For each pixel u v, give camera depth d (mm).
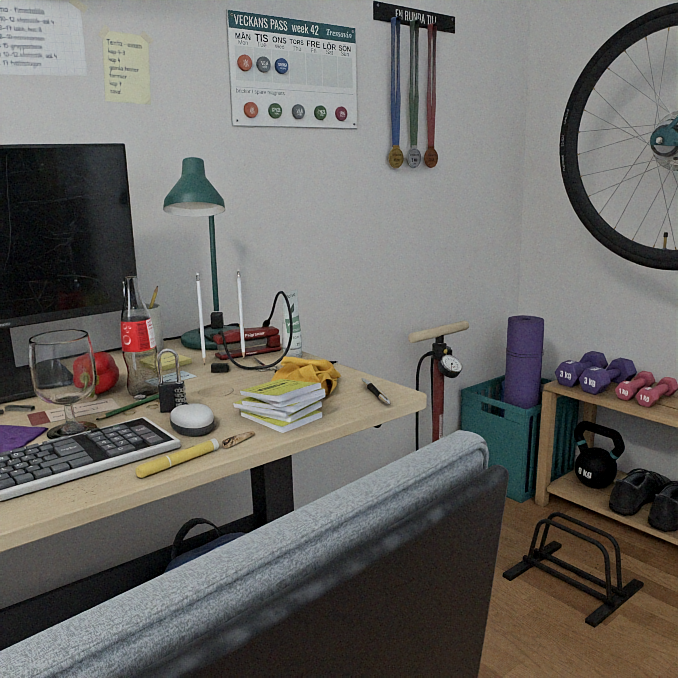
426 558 456
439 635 504
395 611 444
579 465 2116
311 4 1657
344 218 1860
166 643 332
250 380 1212
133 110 1425
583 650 1501
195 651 324
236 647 336
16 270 1150
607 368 2091
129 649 320
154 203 1498
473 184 2182
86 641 306
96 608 326
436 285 2159
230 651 334
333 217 1835
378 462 2143
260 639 348
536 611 1645
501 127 2219
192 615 345
